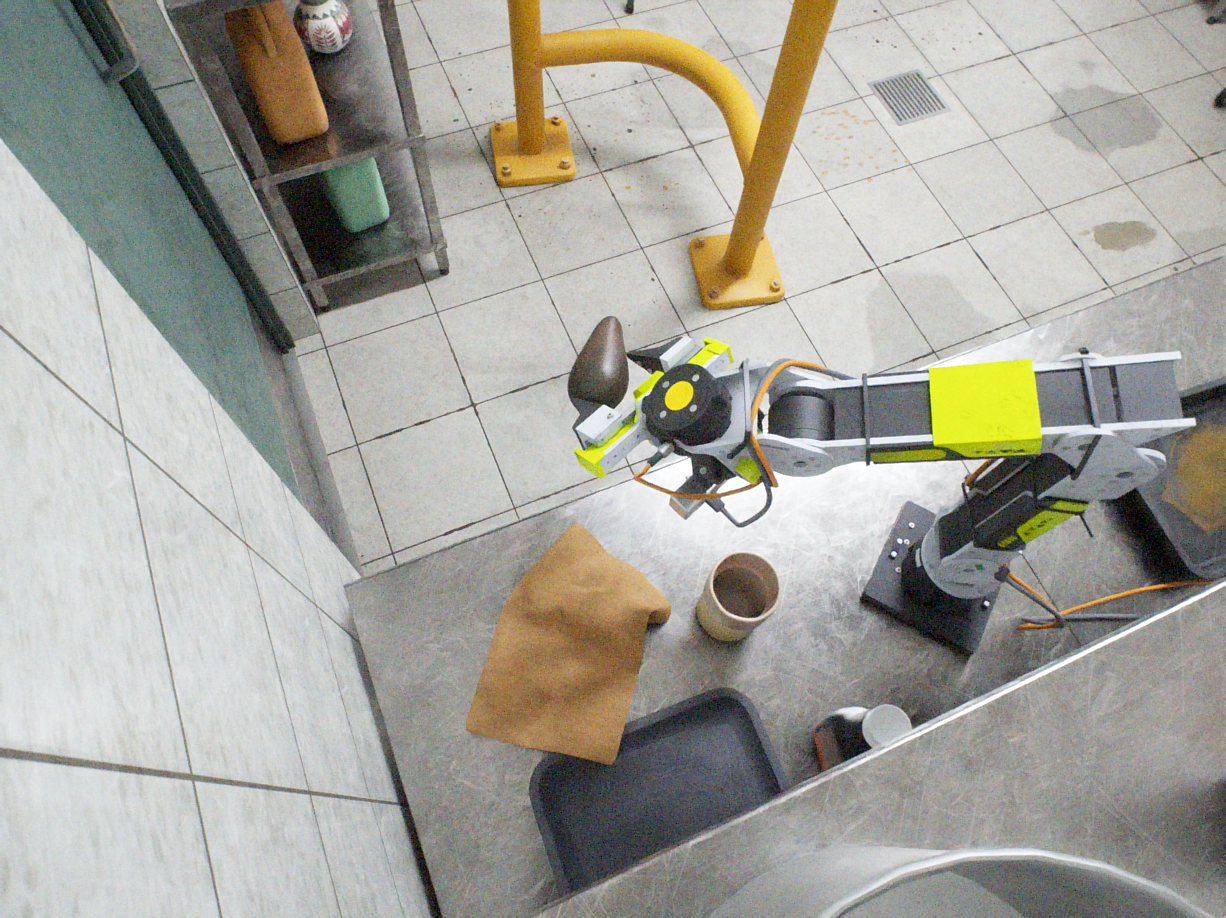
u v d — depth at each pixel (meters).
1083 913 0.310
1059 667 0.421
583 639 0.942
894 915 0.366
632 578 0.967
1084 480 0.658
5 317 0.376
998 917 0.367
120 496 0.435
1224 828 0.391
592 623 0.924
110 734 0.335
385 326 2.147
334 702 0.758
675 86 2.570
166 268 1.198
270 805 0.491
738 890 0.370
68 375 0.424
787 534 1.019
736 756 0.902
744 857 0.376
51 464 0.370
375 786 0.801
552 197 2.357
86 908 0.277
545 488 1.975
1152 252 2.378
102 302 0.518
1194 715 0.413
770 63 2.635
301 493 1.635
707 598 0.877
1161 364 0.587
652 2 2.733
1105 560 1.024
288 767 0.552
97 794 0.309
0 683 0.275
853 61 2.658
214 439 0.672
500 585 0.974
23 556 0.318
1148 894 0.254
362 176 1.947
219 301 1.512
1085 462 0.617
